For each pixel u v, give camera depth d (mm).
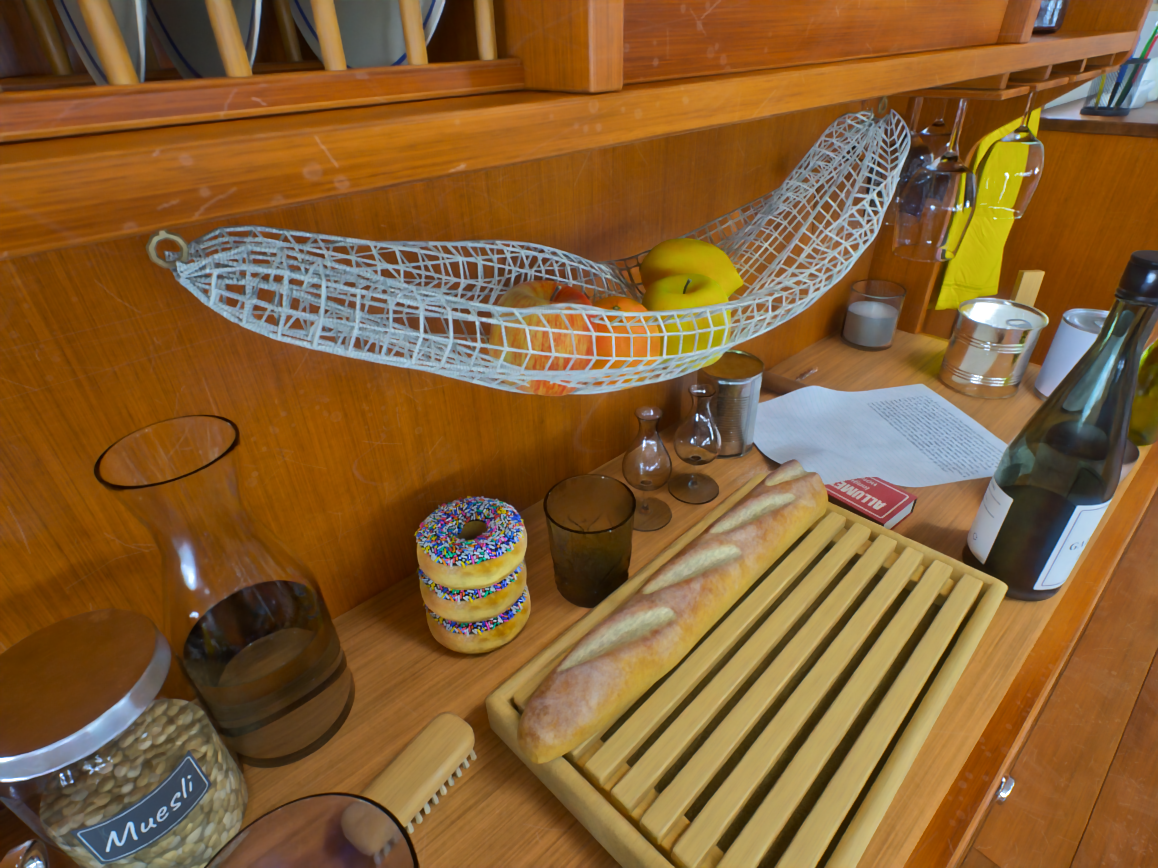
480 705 485
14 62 296
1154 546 1811
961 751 443
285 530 491
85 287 347
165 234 242
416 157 202
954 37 455
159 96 185
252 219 390
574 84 243
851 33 367
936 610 535
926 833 400
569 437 682
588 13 225
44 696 315
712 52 297
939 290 1215
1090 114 1262
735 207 721
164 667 341
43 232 148
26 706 311
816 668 460
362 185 194
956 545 615
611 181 578
